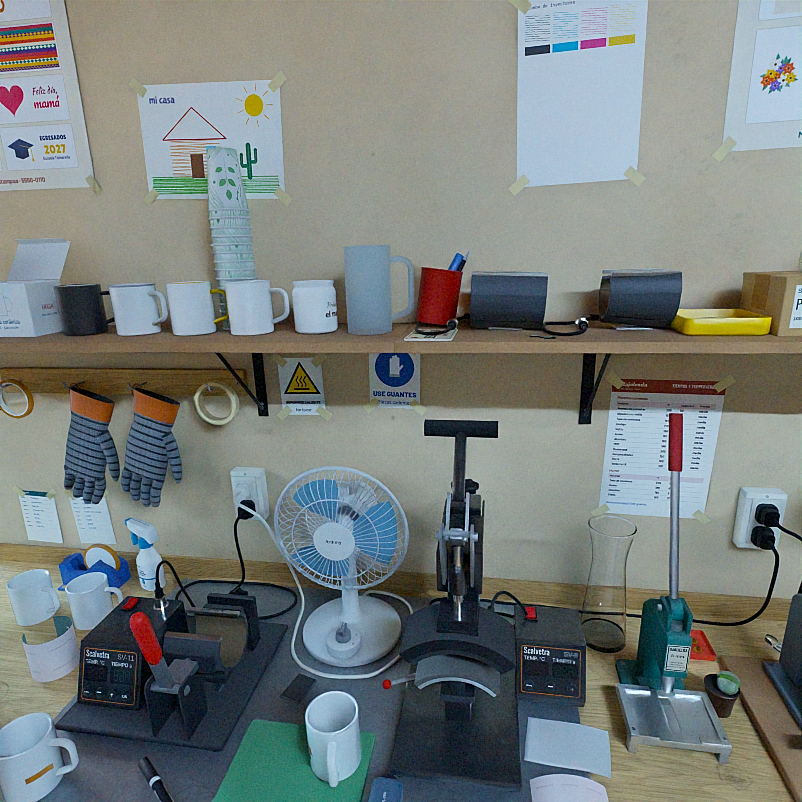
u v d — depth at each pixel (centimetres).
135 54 103.7
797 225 93.7
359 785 80.9
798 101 88.4
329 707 86.7
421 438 117.0
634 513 113.6
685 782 80.5
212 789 81.6
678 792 79.1
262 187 106.8
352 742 80.9
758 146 91.1
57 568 141.3
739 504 108.7
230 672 99.2
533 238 101.4
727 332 83.1
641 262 99.5
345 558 99.8
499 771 80.4
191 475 129.6
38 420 132.4
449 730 87.5
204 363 120.4
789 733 85.9
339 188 104.7
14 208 117.2
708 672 100.8
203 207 110.2
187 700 86.4
